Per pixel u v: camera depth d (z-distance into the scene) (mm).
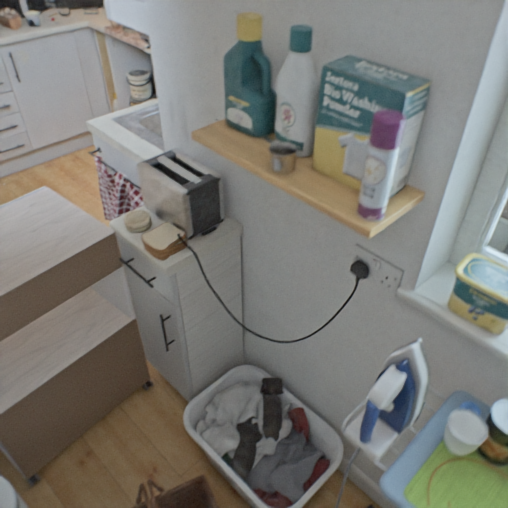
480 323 1097
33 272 1443
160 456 1949
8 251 1511
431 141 970
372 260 1230
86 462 1923
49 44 3187
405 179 1021
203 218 1525
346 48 1010
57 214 1661
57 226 1612
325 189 1030
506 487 990
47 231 1590
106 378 1911
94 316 1887
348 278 1353
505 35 826
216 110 1425
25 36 3029
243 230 1628
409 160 987
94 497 1823
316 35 1048
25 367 1701
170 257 1480
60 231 1592
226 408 1782
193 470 1910
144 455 1951
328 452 1791
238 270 1726
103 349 1819
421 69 914
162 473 1898
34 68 3193
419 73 920
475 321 1104
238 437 1745
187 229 1500
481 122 951
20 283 1407
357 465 1829
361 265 1247
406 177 1019
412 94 856
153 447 1977
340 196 1012
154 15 1425
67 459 1930
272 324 1788
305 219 1367
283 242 1495
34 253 1507
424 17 864
